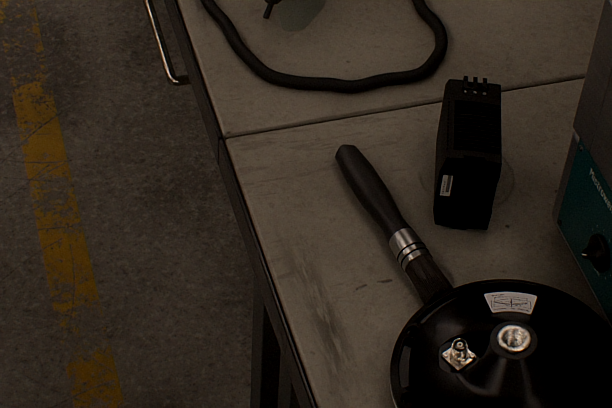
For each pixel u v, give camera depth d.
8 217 2.177
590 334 0.899
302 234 1.010
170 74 1.324
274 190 1.041
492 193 0.998
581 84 1.156
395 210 1.008
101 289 2.084
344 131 1.094
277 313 0.961
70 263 2.116
